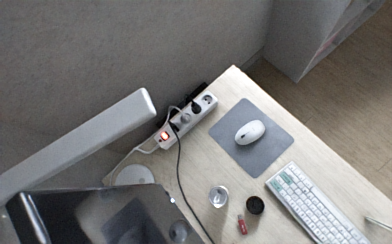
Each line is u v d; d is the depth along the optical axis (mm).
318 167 621
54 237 166
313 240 576
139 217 293
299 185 598
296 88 1431
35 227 162
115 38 640
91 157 880
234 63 1351
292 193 594
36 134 677
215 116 724
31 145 616
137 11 622
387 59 1365
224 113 720
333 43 1422
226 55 1197
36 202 177
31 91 587
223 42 1072
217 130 705
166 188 692
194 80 1165
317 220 566
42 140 680
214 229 632
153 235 288
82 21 539
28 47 502
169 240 313
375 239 550
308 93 1407
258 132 644
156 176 709
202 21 846
